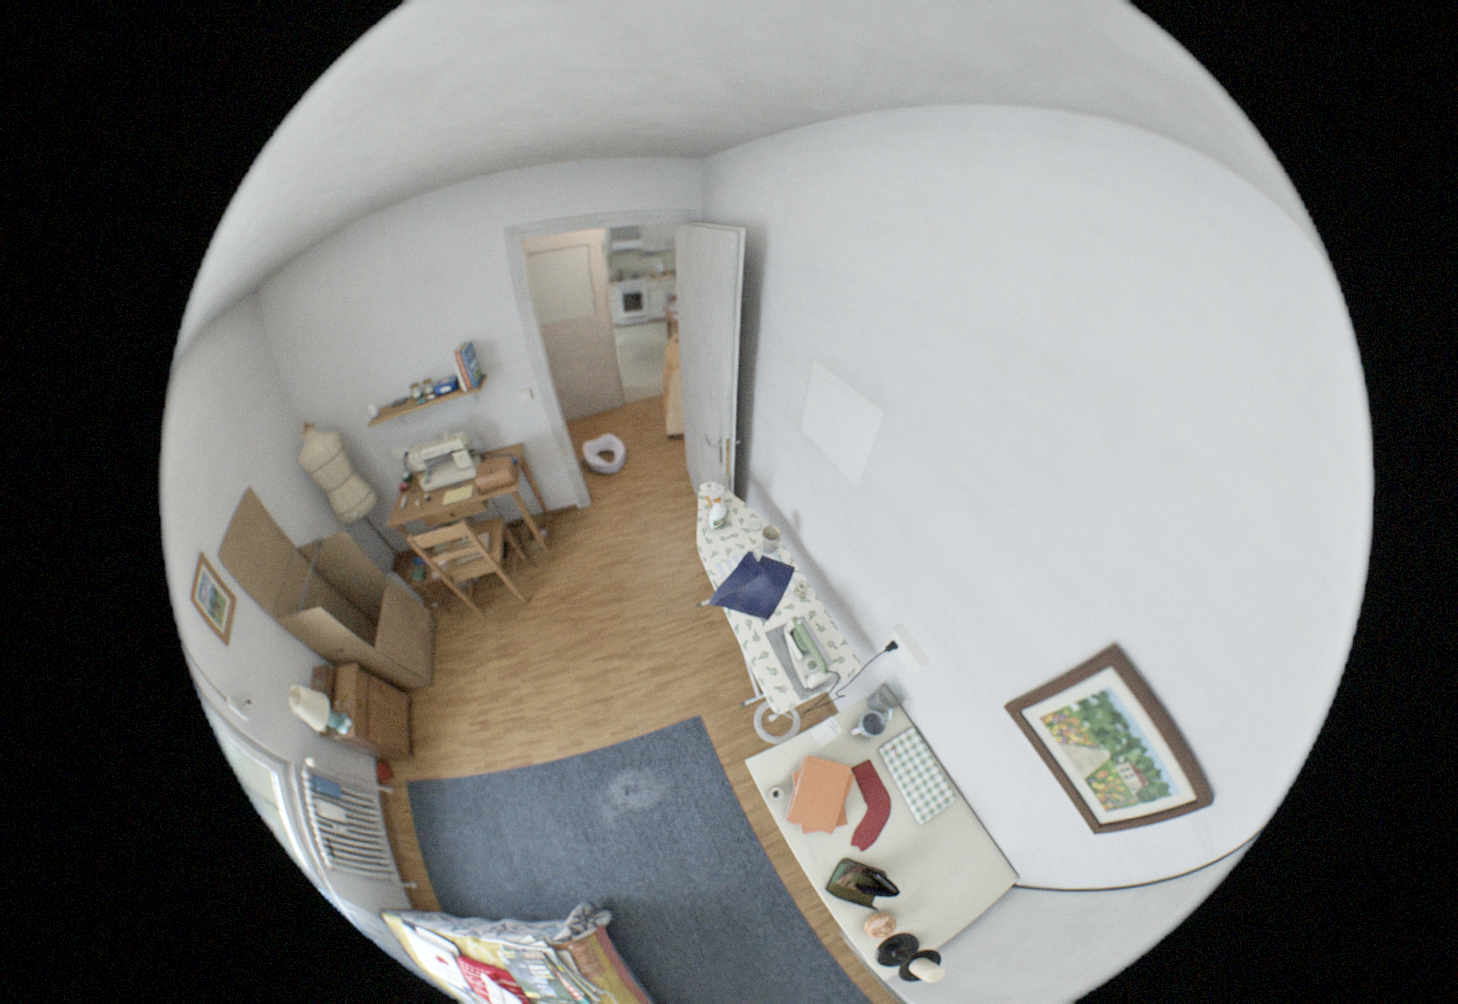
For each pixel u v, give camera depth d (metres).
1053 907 0.322
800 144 0.820
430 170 0.597
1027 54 0.148
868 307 0.843
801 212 0.945
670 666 1.841
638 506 2.745
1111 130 0.196
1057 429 0.500
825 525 1.354
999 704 0.710
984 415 0.636
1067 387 0.463
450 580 1.561
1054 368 0.475
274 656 0.475
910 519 0.916
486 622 1.823
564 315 2.868
